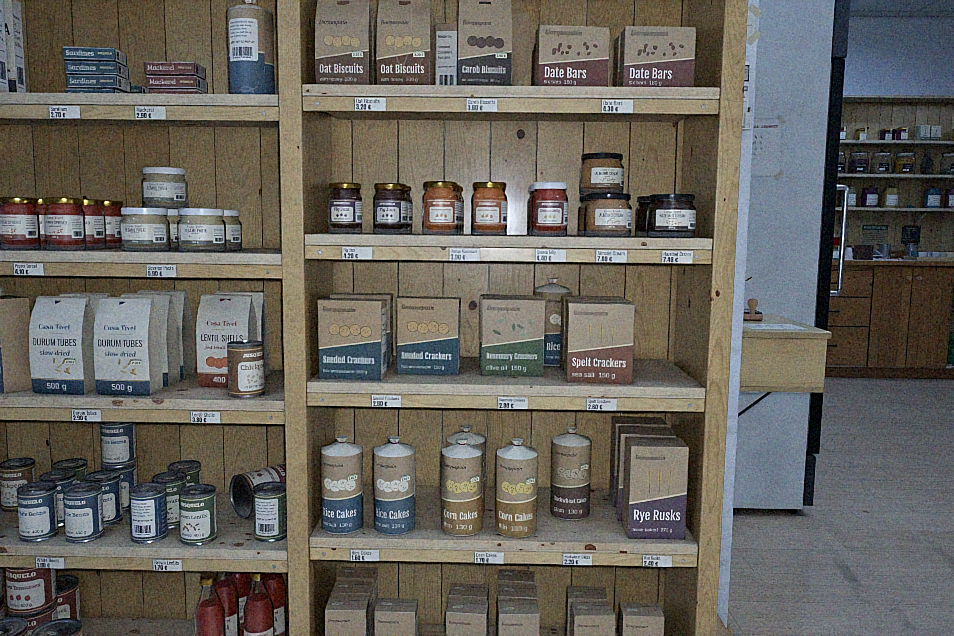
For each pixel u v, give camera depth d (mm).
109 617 1949
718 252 1477
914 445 3944
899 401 4959
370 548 1569
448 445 1675
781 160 2788
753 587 2360
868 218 6095
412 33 1469
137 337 1549
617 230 1502
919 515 2973
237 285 1842
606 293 1826
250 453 1891
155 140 1805
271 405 1535
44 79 1793
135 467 1786
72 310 1560
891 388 5365
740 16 1424
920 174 5859
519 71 1581
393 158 1799
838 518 2933
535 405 1526
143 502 1585
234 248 1789
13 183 1823
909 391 5271
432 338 1604
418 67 1473
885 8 5712
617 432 1734
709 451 1523
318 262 1679
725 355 1500
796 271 2834
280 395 1582
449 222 1507
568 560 1560
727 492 1926
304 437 1537
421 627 1915
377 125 1790
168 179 1615
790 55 2744
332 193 1599
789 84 2755
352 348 1547
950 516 2967
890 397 5075
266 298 1844
